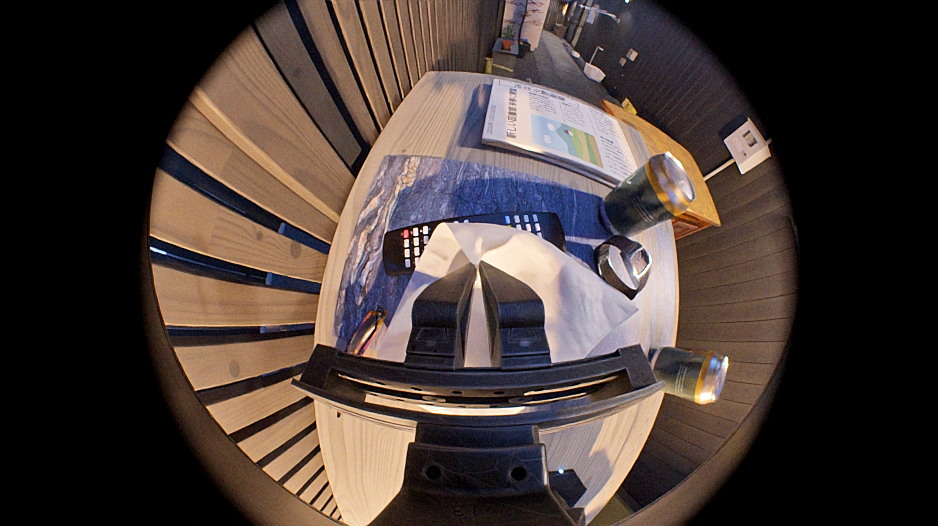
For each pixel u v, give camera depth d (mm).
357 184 204
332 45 73
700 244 754
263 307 125
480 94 242
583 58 1998
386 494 133
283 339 155
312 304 214
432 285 91
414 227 176
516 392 58
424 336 71
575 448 156
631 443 152
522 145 198
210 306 55
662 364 143
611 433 158
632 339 181
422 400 72
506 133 199
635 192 133
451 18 251
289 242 158
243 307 97
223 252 69
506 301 74
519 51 1545
